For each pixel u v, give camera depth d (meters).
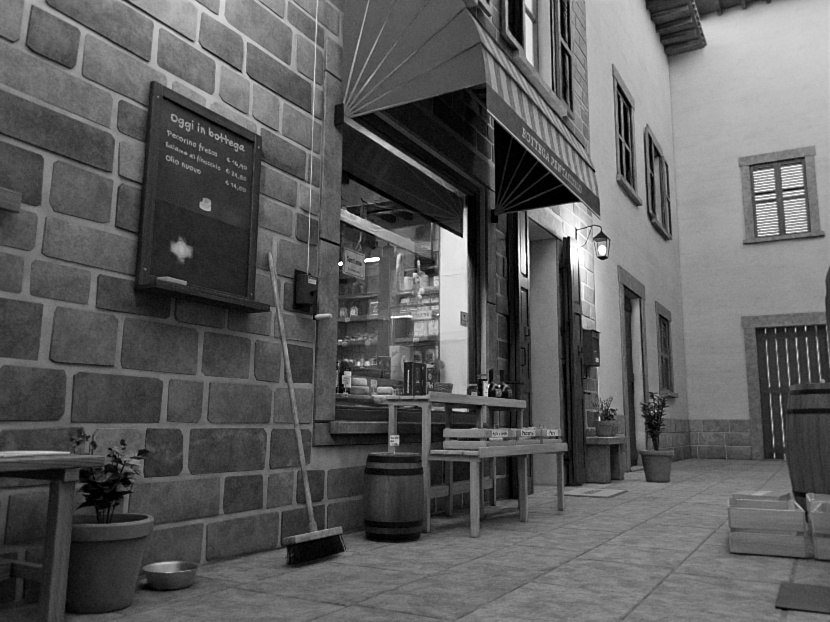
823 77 12.647
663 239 12.075
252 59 3.197
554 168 4.171
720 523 4.068
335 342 3.582
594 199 4.922
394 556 2.948
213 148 2.913
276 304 3.101
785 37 13.063
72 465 1.770
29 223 2.221
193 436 2.740
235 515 2.904
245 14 3.181
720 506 4.952
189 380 2.745
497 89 3.486
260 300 3.126
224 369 2.905
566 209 7.266
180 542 2.640
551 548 3.184
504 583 2.461
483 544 3.270
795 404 4.236
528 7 7.368
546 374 6.768
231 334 2.961
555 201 5.216
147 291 2.561
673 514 4.472
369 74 3.679
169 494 2.611
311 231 3.479
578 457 6.601
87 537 2.001
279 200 3.294
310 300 3.334
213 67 2.983
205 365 2.820
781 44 13.079
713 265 13.083
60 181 2.324
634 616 2.043
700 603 2.205
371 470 3.371
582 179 4.723
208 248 2.848
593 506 4.879
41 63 2.299
